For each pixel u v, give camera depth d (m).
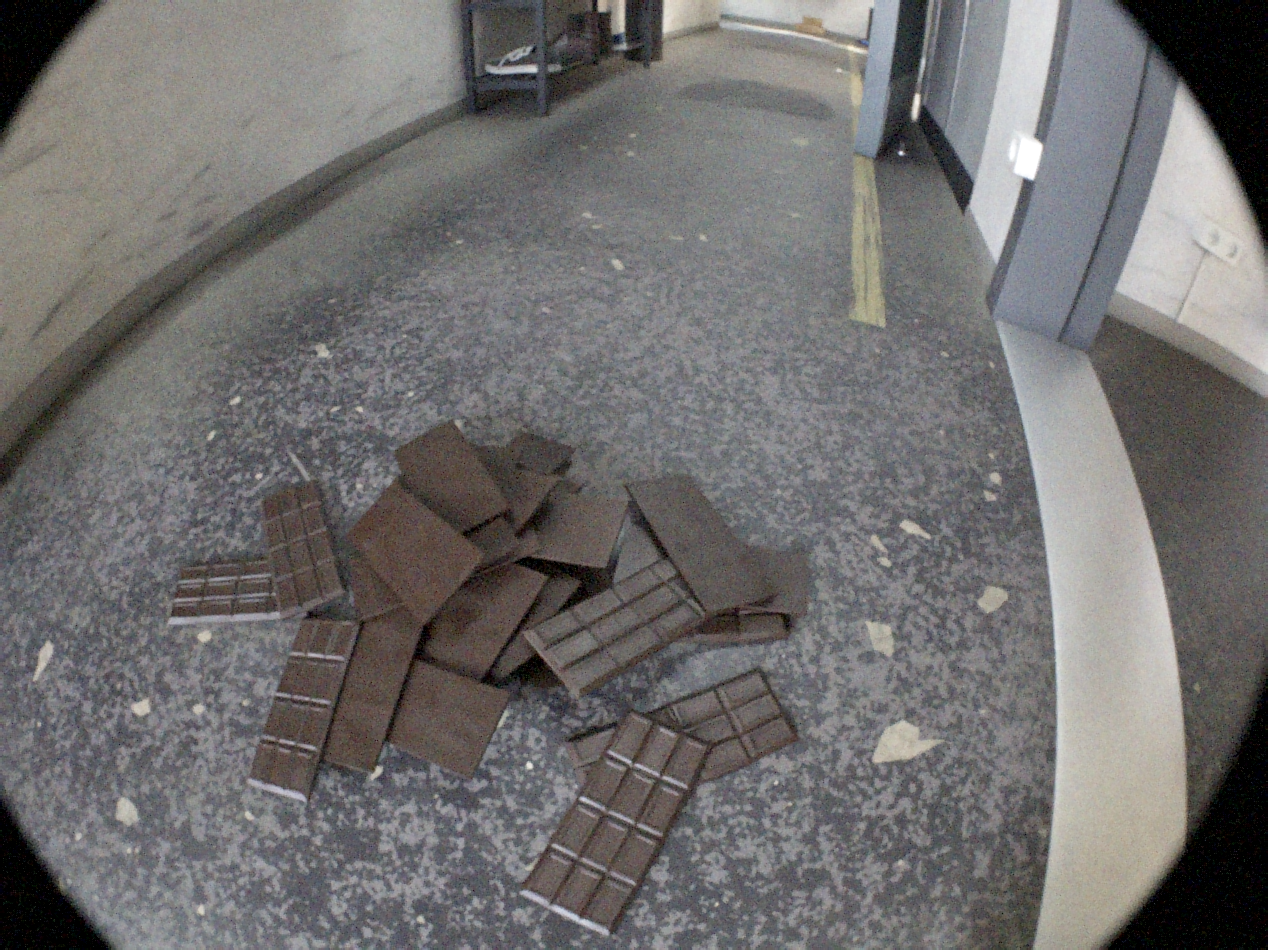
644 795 0.406
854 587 0.545
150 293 0.918
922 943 0.309
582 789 0.410
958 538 0.582
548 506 0.562
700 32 3.963
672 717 0.458
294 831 0.375
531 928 0.341
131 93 0.688
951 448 0.677
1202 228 0.707
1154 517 0.592
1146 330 0.948
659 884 0.367
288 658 0.477
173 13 0.676
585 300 0.883
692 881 0.367
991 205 0.982
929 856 0.361
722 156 1.404
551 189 1.209
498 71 1.675
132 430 0.697
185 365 0.800
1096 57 0.517
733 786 0.420
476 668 0.455
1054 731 0.420
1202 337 0.871
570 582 0.519
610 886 0.360
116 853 0.320
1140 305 0.922
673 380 0.754
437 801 0.408
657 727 0.442
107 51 0.588
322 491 0.624
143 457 0.659
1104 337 0.908
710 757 0.432
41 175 0.582
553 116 1.686
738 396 0.734
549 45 1.846
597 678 0.436
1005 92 0.873
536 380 0.752
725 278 0.938
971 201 1.137
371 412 0.712
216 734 0.423
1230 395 0.820
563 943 0.333
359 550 0.540
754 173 1.319
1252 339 0.789
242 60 0.898
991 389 0.764
